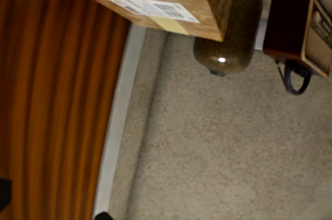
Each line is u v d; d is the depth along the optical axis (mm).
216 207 844
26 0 333
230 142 822
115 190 810
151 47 787
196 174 862
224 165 831
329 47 561
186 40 855
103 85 589
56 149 490
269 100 777
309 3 443
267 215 787
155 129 904
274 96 772
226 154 827
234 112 815
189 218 876
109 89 616
